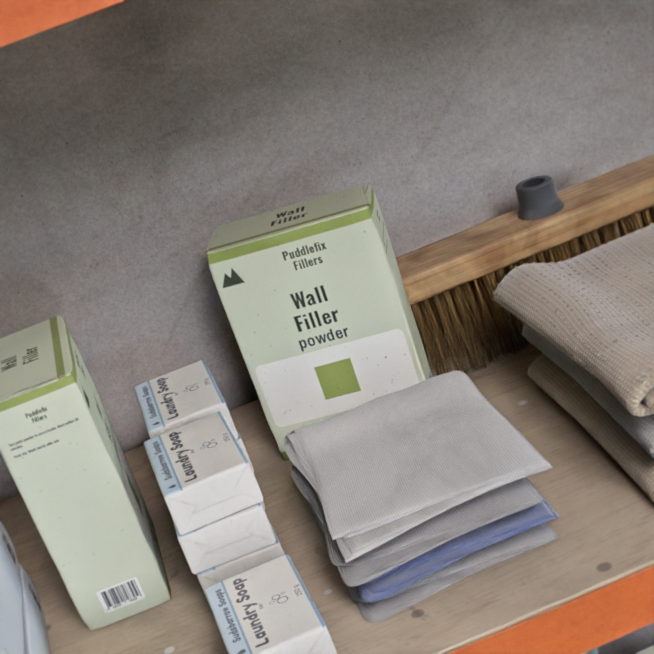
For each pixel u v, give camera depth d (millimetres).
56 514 861
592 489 864
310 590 862
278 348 992
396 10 1078
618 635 785
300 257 959
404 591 824
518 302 934
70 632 908
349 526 804
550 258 1100
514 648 770
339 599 843
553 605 769
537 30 1111
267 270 964
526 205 1069
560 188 1168
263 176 1103
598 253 970
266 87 1076
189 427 917
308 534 927
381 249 953
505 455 821
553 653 779
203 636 853
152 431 933
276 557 872
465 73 1111
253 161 1096
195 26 1046
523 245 1057
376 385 1002
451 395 914
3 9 580
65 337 894
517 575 805
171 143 1074
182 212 1098
